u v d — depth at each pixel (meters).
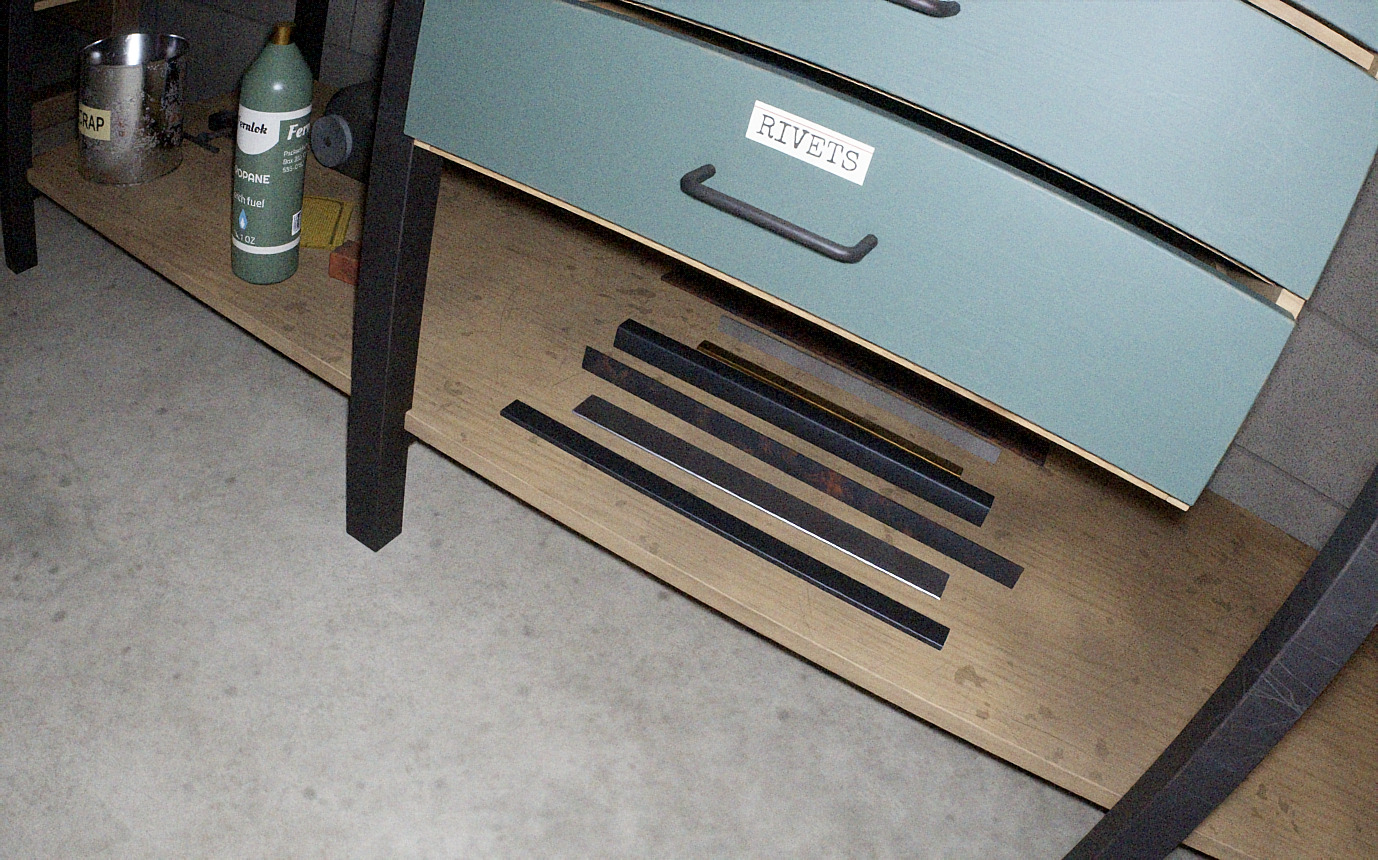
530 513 0.975
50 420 0.871
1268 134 0.391
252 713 0.690
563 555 0.939
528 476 0.788
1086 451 0.526
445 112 0.603
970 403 1.069
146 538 0.795
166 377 0.984
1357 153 0.371
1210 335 0.448
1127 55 0.410
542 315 0.997
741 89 0.510
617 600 0.909
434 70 0.593
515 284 1.036
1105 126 0.431
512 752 0.739
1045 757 0.668
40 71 1.646
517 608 0.867
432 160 0.680
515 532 0.947
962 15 0.439
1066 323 0.483
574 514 0.770
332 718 0.713
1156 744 0.701
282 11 1.449
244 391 1.004
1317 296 0.944
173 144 1.047
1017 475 0.981
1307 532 1.058
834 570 0.780
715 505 0.819
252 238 0.874
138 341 1.020
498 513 0.962
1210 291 0.439
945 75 0.457
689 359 0.950
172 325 1.063
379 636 0.795
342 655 0.767
